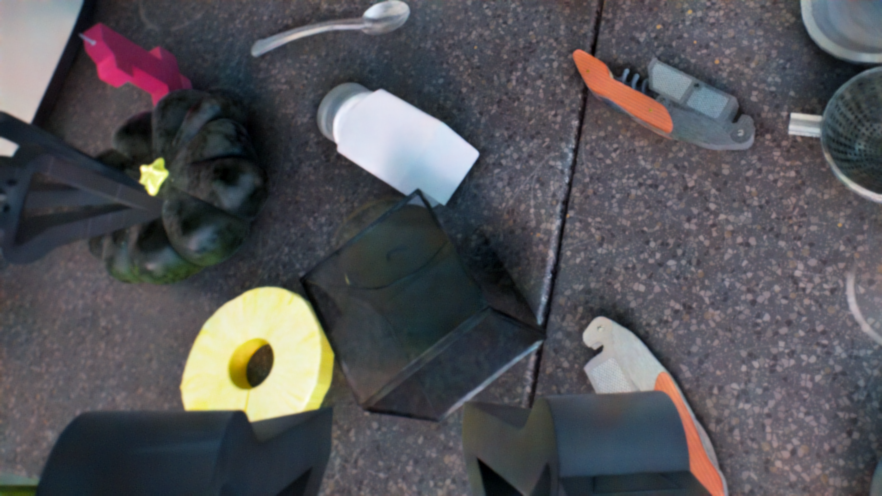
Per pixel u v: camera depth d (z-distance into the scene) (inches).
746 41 18.48
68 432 3.89
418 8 21.72
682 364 15.97
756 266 16.33
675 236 17.08
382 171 17.56
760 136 17.44
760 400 15.29
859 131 16.86
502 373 16.94
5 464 19.57
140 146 19.70
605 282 17.11
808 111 17.36
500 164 19.02
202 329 18.82
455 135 18.05
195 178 18.67
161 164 19.31
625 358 15.92
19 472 19.38
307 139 20.98
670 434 4.48
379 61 21.35
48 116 24.17
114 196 15.61
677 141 17.95
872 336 15.18
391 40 21.53
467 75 20.34
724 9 18.99
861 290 15.57
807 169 16.85
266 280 19.57
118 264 18.53
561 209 18.16
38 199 16.17
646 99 17.97
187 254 18.15
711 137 17.30
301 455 5.67
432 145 17.55
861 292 15.56
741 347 15.78
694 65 18.61
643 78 18.86
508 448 5.33
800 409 15.03
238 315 18.70
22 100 23.04
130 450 3.86
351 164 20.25
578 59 18.91
